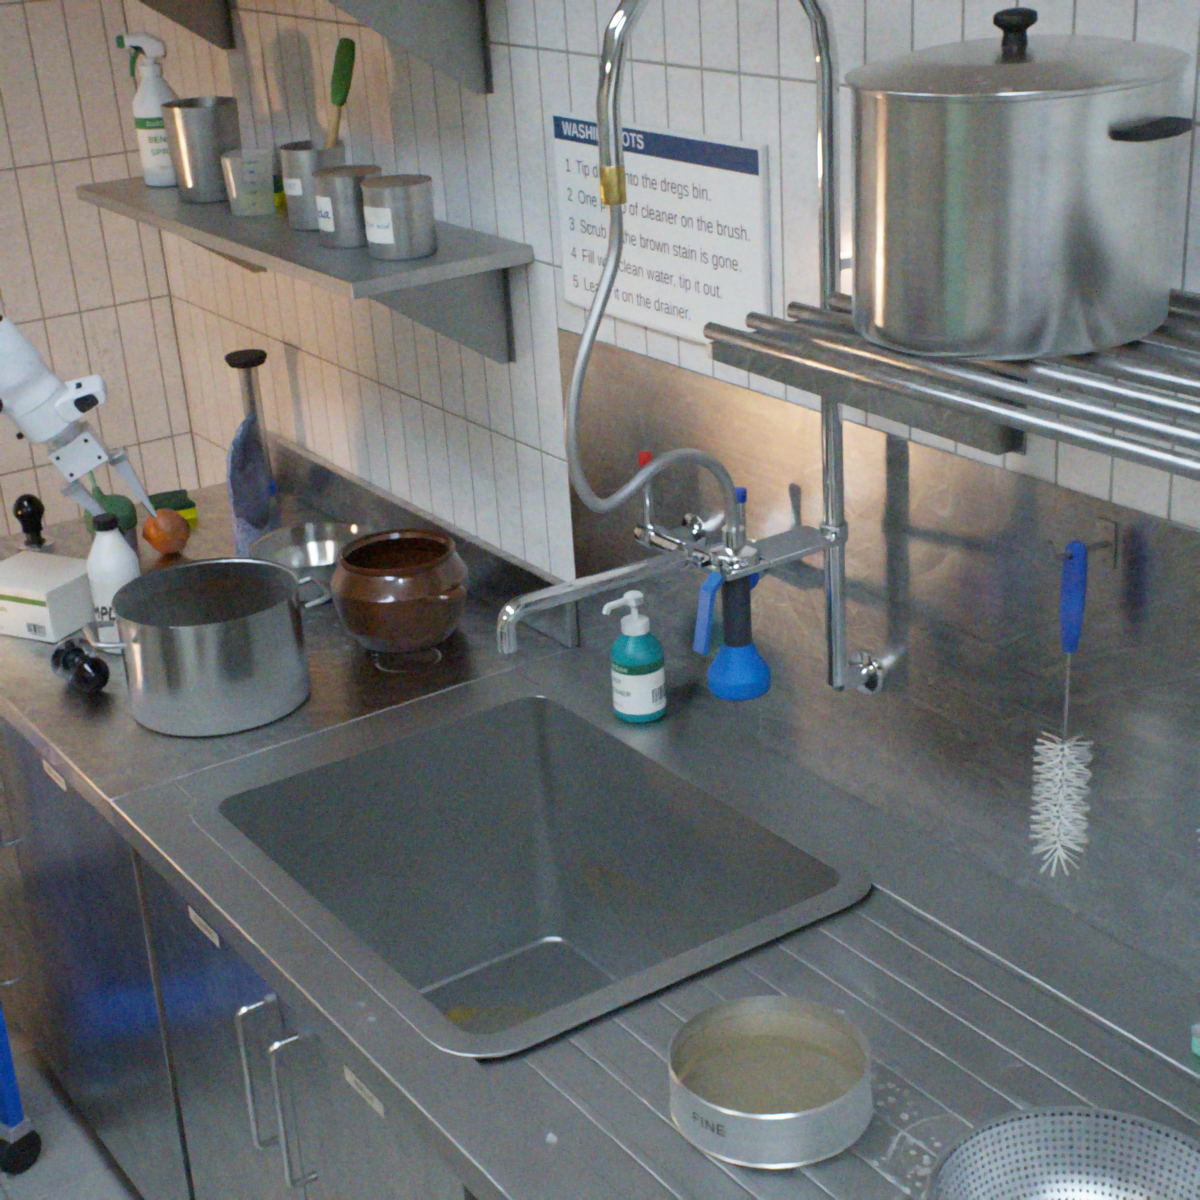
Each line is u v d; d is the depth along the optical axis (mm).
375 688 2689
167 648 2536
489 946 2723
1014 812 2085
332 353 3221
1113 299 1522
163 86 3134
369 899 2586
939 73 1503
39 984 3130
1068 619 1866
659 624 2580
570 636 2762
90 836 2637
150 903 2480
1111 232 1500
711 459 2009
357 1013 1972
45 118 3541
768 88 2118
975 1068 1835
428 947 2664
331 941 2098
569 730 2599
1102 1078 1817
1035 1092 1804
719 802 2331
